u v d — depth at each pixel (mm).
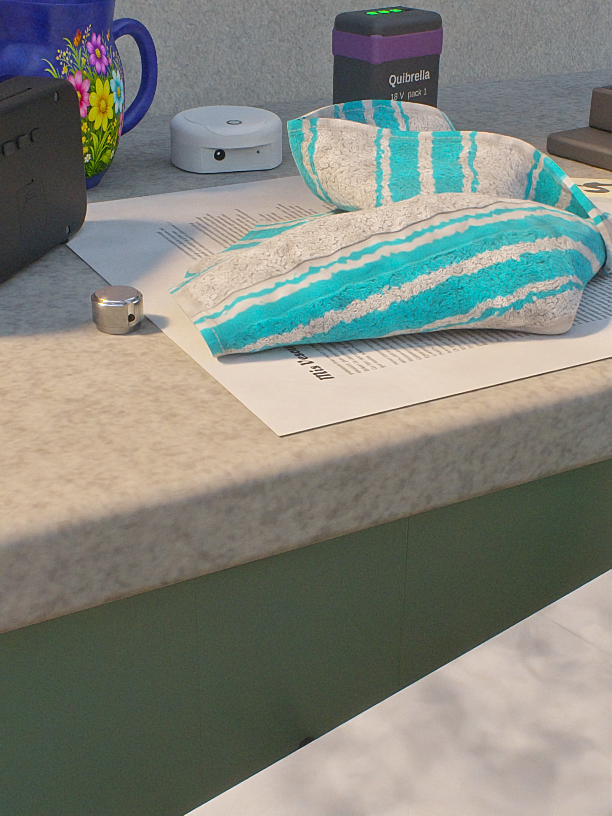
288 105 1038
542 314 567
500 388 525
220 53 1009
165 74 993
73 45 737
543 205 607
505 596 607
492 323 567
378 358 551
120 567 445
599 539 626
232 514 460
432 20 891
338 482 480
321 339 551
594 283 643
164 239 702
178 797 552
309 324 544
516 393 521
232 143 821
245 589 521
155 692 520
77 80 741
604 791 350
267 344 546
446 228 572
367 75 877
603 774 356
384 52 869
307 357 551
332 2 1040
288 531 477
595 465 601
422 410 505
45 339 569
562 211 614
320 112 689
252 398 511
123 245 691
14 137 616
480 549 584
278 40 1030
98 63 750
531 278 566
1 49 732
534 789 350
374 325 553
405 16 878
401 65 886
